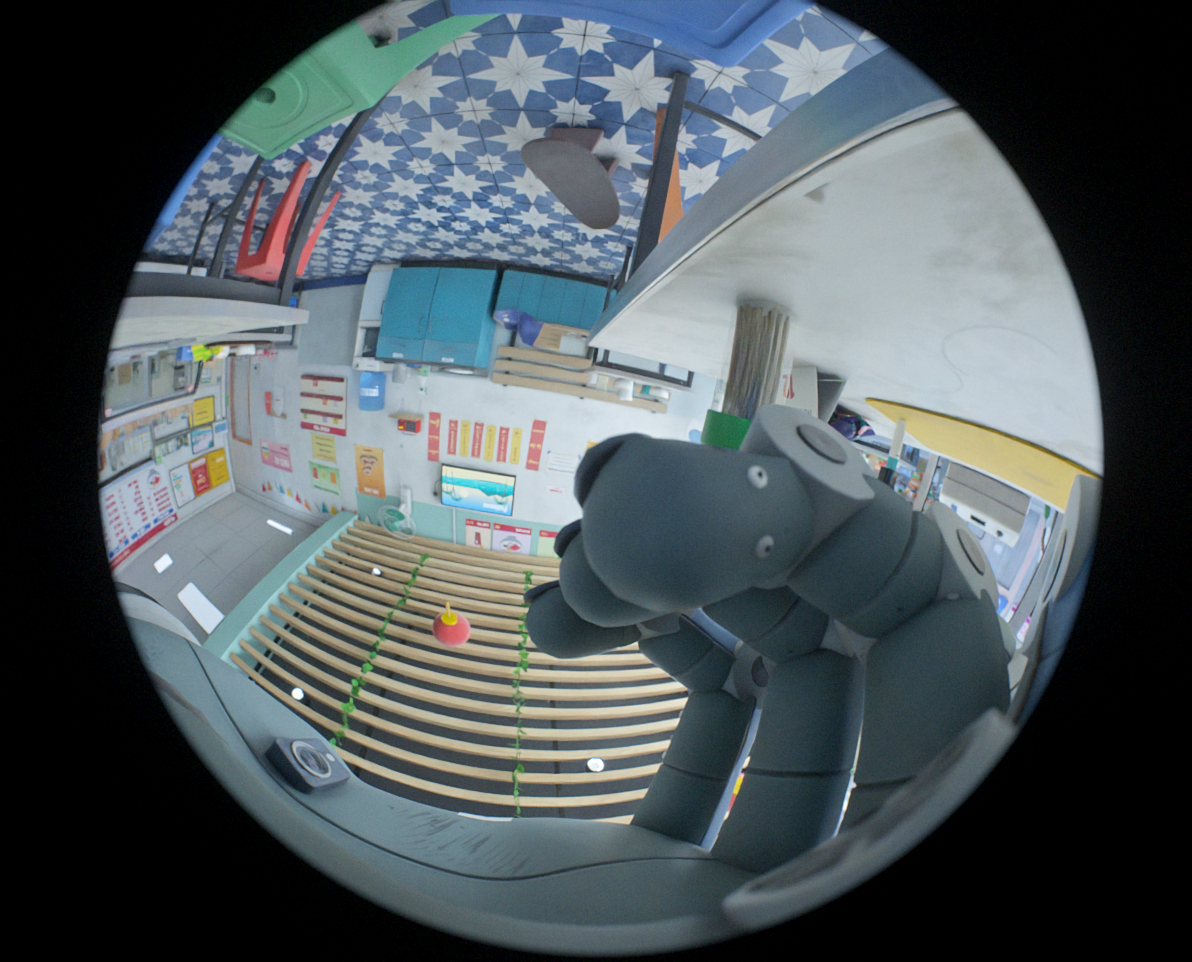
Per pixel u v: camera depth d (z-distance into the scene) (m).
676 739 0.054
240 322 0.178
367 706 0.974
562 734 1.091
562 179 0.577
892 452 0.188
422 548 2.387
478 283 1.707
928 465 0.806
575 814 0.724
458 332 1.790
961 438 0.113
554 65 0.203
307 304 1.681
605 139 0.499
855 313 0.073
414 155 0.479
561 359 2.315
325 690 0.876
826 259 0.053
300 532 2.148
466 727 0.973
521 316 1.830
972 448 0.112
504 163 0.629
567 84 0.273
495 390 2.356
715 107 0.284
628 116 0.387
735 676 0.060
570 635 0.062
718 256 0.079
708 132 0.385
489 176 0.704
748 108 0.250
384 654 1.452
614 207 0.702
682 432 2.721
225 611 0.664
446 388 2.277
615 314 0.214
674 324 0.193
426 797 0.565
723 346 0.218
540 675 1.484
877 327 0.072
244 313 0.155
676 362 0.406
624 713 1.297
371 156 0.395
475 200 0.880
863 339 0.090
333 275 1.607
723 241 0.068
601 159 0.603
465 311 1.754
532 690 1.356
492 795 0.616
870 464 1.773
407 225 1.029
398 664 1.186
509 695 1.314
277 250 0.384
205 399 1.141
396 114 0.246
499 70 0.196
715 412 0.122
